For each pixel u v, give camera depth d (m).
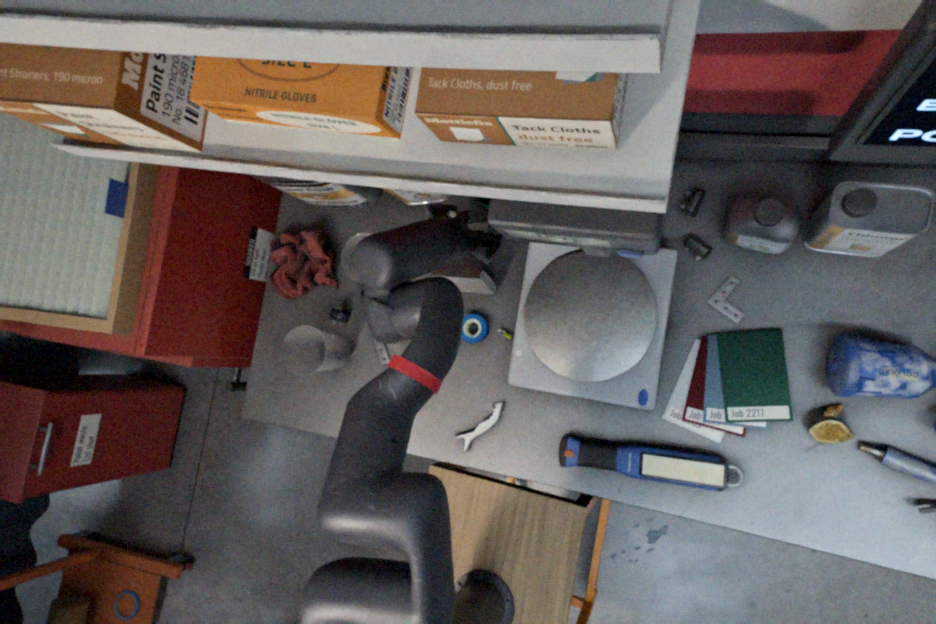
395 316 0.826
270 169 0.787
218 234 1.278
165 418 2.407
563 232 0.816
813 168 1.089
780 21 0.739
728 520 1.074
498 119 0.636
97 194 1.173
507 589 1.207
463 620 1.044
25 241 1.199
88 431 2.111
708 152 1.102
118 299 1.122
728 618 1.895
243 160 0.812
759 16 0.735
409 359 0.760
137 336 1.155
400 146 0.753
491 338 1.219
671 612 1.938
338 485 0.710
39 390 1.955
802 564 1.855
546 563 1.201
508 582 1.217
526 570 1.210
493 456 1.196
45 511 2.447
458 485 1.263
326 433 1.298
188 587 2.412
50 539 2.604
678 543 1.949
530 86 0.627
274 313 1.359
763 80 0.881
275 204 1.432
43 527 2.619
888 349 0.967
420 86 0.661
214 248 1.273
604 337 1.097
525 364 1.144
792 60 0.819
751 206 1.000
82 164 1.177
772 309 1.085
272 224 1.431
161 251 1.157
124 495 2.531
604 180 0.680
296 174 0.790
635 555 1.980
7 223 1.217
